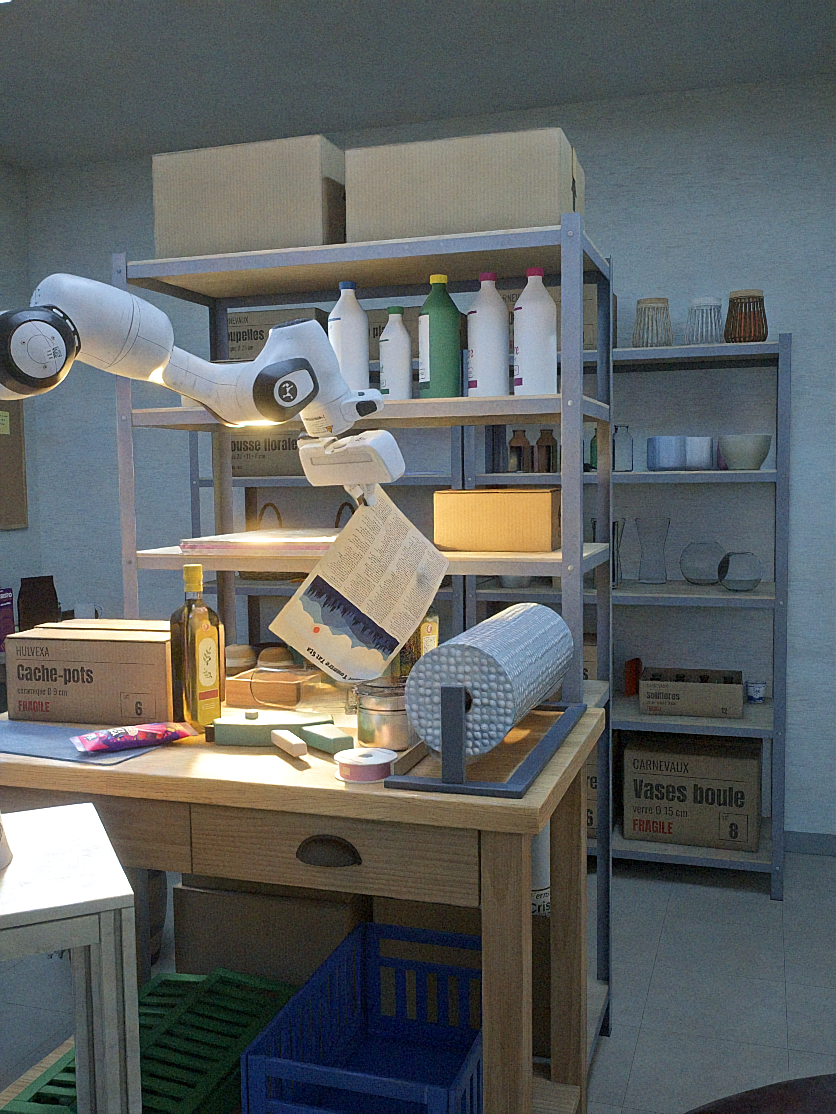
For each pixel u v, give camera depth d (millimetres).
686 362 3652
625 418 3741
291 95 3592
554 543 2210
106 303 1389
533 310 2084
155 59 3266
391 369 2207
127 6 2896
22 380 1279
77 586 4499
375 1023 2140
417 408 2090
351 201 2157
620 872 3521
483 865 1481
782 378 3146
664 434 3705
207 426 2655
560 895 1969
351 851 1544
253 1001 2196
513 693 1489
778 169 3522
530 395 2019
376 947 2126
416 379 3954
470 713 1510
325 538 2250
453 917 2232
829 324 3513
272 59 3279
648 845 3429
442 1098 1552
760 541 3636
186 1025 2048
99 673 1914
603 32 3110
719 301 3399
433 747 1532
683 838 3423
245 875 1608
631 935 3043
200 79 3436
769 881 3427
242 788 1554
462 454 3480
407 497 4014
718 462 3522
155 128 3914
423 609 1820
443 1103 1552
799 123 3491
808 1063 2377
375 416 2118
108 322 1389
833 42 3206
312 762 1652
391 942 2280
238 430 2699
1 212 4279
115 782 1621
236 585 3762
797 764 3659
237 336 3759
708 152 3584
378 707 1699
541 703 1994
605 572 2447
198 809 1624
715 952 2929
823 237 3497
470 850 1493
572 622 2027
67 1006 2678
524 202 2057
